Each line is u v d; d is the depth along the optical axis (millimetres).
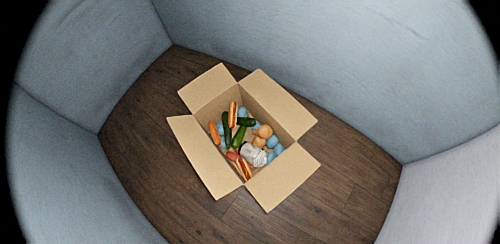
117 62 773
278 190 493
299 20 463
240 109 794
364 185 695
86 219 286
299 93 880
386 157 736
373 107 590
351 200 675
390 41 302
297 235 637
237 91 728
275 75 865
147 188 730
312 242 619
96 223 323
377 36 324
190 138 527
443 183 319
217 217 680
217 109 733
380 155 743
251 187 515
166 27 944
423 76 289
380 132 675
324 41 487
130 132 859
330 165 744
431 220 298
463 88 156
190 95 622
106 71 721
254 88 652
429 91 302
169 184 738
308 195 701
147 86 992
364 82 522
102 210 414
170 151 801
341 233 621
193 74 987
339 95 687
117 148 824
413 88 357
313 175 732
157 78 1011
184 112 881
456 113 232
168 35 1052
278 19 508
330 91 706
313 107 858
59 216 158
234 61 963
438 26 121
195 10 650
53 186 197
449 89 217
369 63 434
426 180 445
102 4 339
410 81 349
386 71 404
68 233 156
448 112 268
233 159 695
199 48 1029
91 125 790
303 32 506
